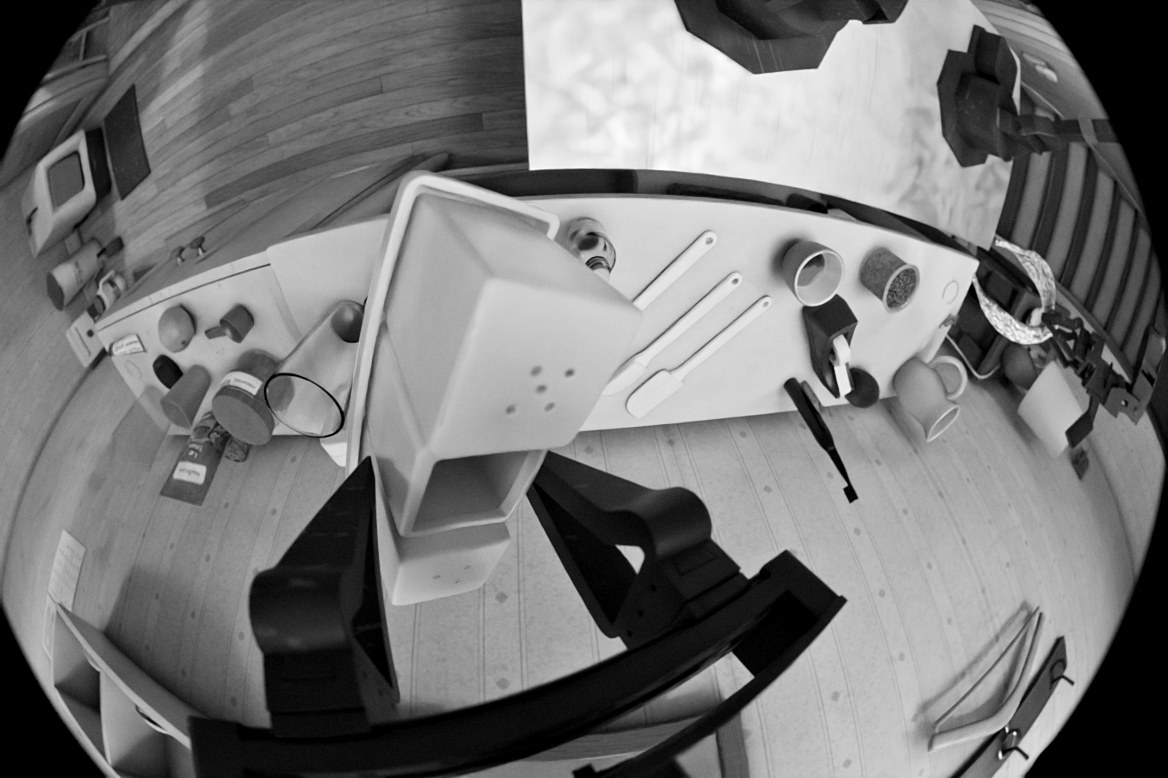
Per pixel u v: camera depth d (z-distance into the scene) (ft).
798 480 1.655
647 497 0.307
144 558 1.098
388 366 0.351
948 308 1.456
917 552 1.222
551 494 0.381
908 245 1.196
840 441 1.813
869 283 1.264
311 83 2.242
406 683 1.021
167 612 0.927
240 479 1.653
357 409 0.414
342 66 2.213
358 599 0.209
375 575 0.292
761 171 1.119
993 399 1.945
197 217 2.805
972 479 1.440
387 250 0.321
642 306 1.368
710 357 1.607
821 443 1.469
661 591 0.252
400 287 0.334
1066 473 1.100
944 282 1.329
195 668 0.775
